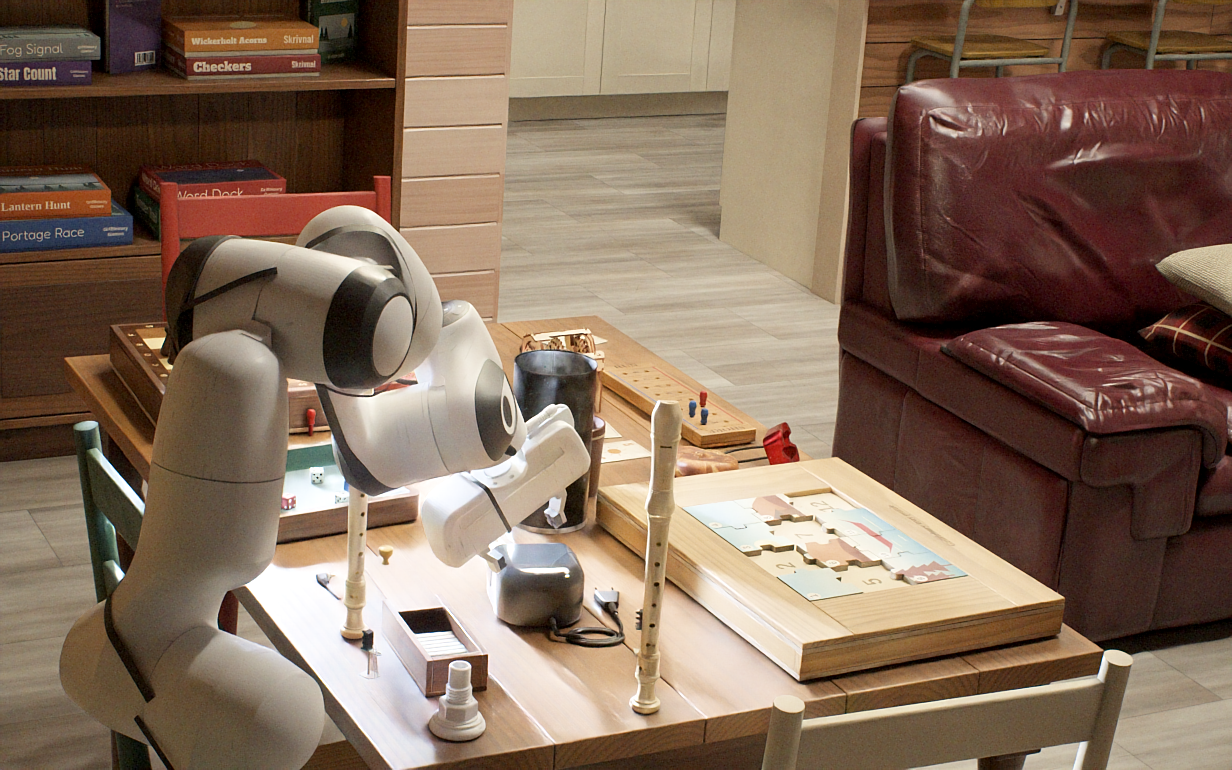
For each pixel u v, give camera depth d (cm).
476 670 235.7
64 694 391.9
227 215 365.4
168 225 361.4
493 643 247.7
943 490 455.5
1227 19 680.9
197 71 486.3
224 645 189.7
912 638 248.8
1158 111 475.9
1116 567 424.9
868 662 246.9
